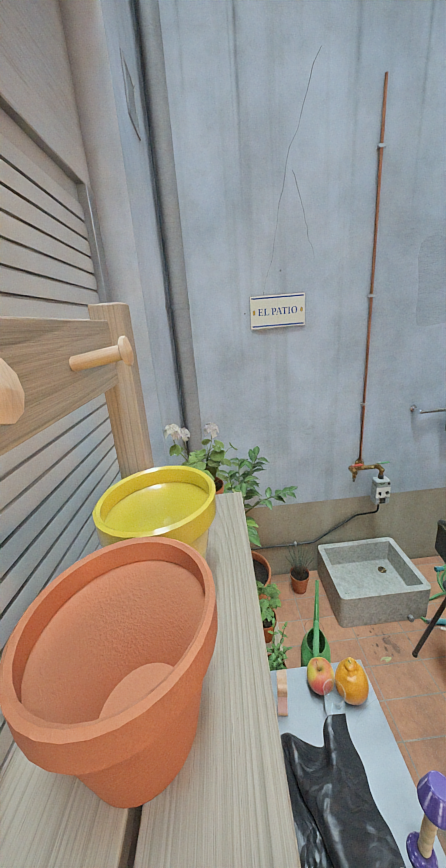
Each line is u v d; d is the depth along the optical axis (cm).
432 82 131.1
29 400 21.7
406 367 168.3
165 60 123.1
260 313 153.6
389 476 188.4
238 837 15.7
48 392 24.2
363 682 59.8
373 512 183.7
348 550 198.7
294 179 138.3
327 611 177.1
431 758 116.2
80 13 74.1
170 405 129.4
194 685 14.7
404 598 163.1
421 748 119.0
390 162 138.9
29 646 17.0
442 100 133.3
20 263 52.9
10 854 15.8
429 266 153.2
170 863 15.2
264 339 158.6
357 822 45.7
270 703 21.1
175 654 22.7
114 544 22.3
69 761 12.1
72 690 18.7
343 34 124.4
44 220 61.6
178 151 132.3
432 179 142.0
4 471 45.2
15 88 52.8
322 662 63.9
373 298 156.2
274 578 202.6
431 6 123.7
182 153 132.6
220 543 36.9
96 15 74.4
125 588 22.5
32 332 22.7
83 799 17.5
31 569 49.5
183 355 145.3
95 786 15.2
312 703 62.0
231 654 24.5
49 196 66.0
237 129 131.4
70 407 27.6
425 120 135.0
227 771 18.1
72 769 12.3
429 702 132.6
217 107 128.7
